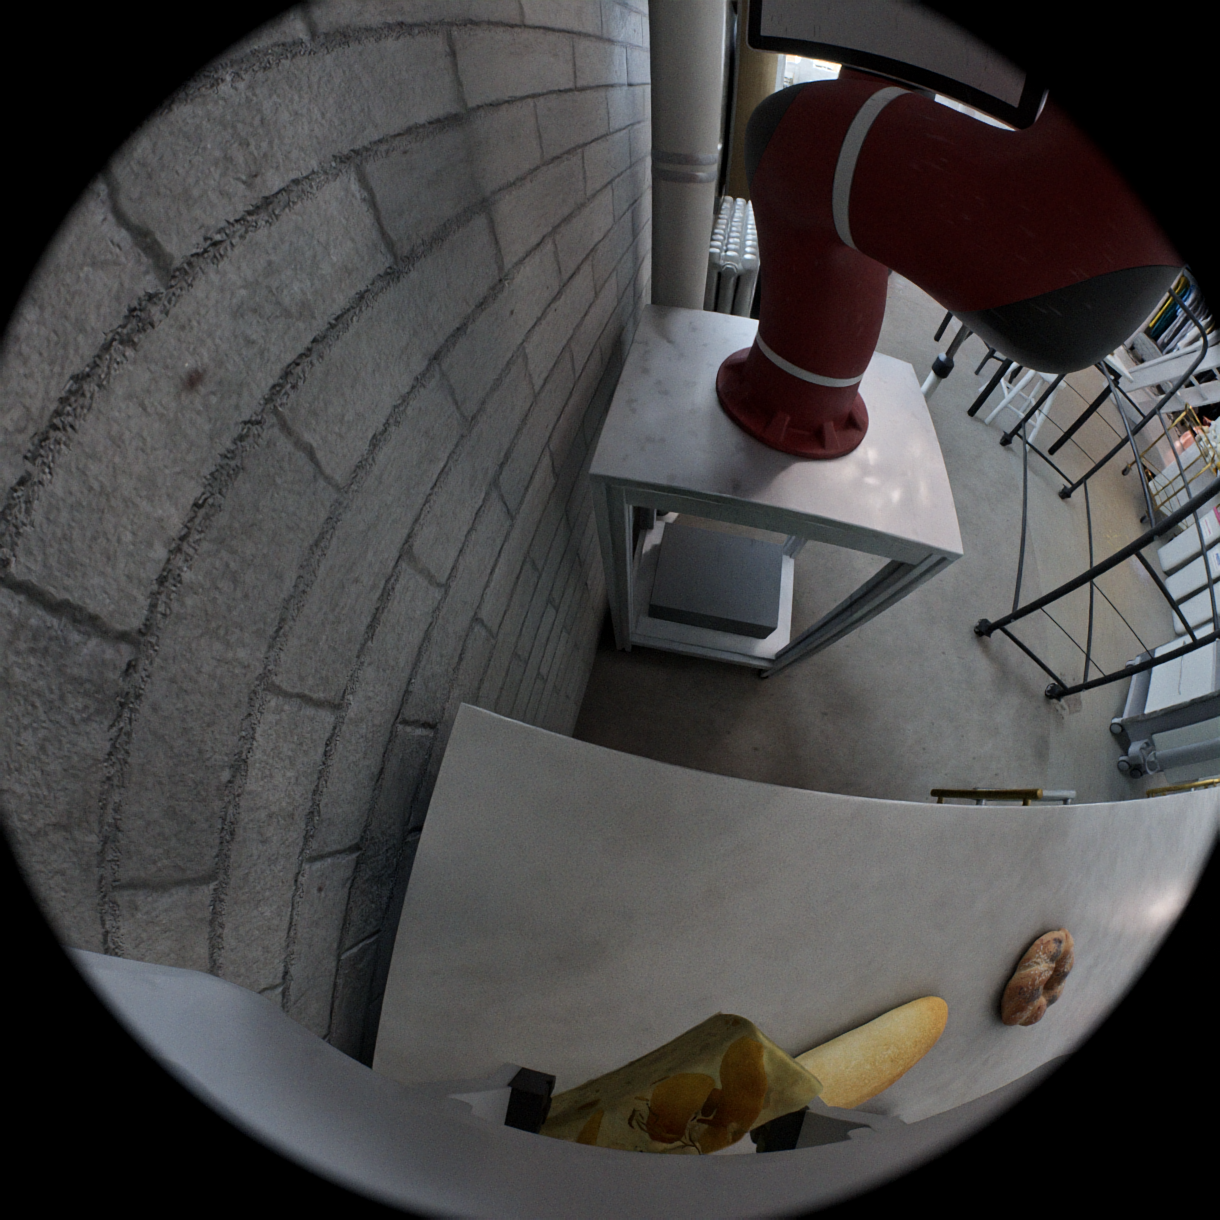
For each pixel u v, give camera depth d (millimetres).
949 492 408
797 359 359
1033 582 1162
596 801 223
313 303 123
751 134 169
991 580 1182
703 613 950
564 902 198
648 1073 57
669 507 464
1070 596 1118
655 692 1129
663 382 487
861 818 205
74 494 51
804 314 312
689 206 449
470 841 214
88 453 53
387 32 54
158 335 64
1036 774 882
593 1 131
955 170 88
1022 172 61
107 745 65
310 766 184
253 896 128
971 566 1211
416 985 171
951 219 110
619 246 484
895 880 184
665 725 1092
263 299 99
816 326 316
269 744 153
